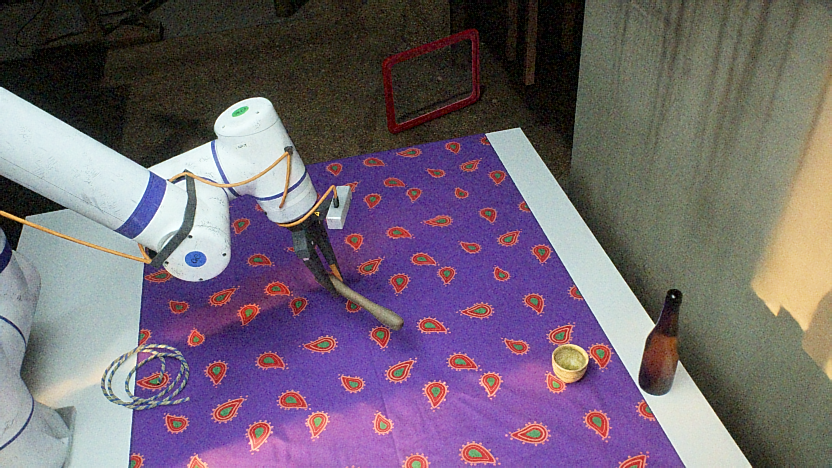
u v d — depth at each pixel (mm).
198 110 3690
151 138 3504
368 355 1414
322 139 3409
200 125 3573
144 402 1343
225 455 1258
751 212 1489
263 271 1620
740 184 1508
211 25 4496
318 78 3883
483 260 1606
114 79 4012
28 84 4025
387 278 1579
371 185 1849
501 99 3600
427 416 1296
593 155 2227
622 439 1237
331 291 1349
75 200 962
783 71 1313
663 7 1671
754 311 1545
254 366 1409
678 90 1675
